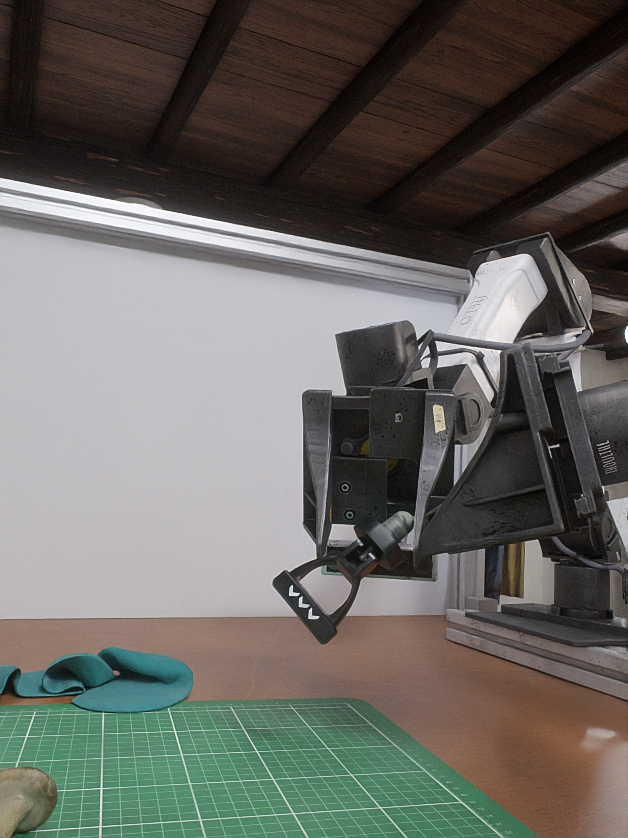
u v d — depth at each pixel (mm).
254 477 1110
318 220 3060
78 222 1018
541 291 765
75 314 1035
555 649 776
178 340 1087
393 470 536
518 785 454
